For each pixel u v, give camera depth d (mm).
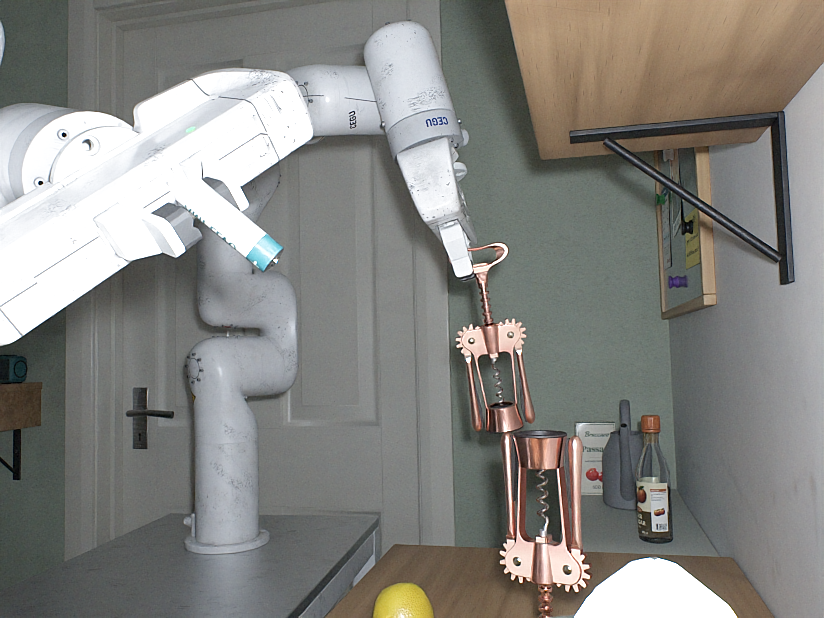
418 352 1498
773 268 626
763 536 702
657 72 484
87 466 1663
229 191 317
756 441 715
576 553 506
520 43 432
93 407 1677
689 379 1152
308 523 1195
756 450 716
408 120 702
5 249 309
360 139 1663
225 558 1001
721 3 388
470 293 1492
